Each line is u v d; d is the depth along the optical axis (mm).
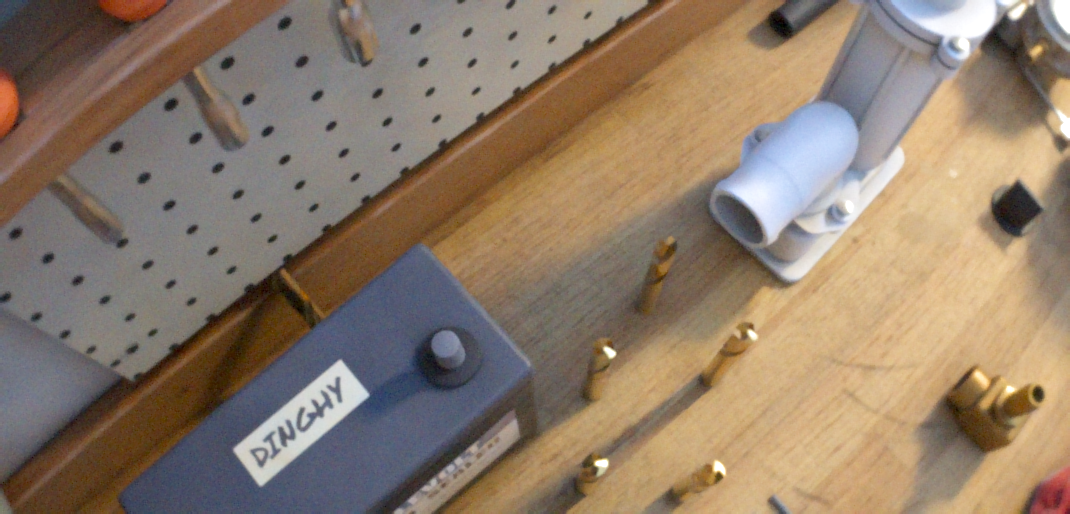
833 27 590
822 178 404
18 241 264
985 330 505
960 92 570
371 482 326
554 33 430
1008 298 513
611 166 550
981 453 477
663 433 488
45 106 179
